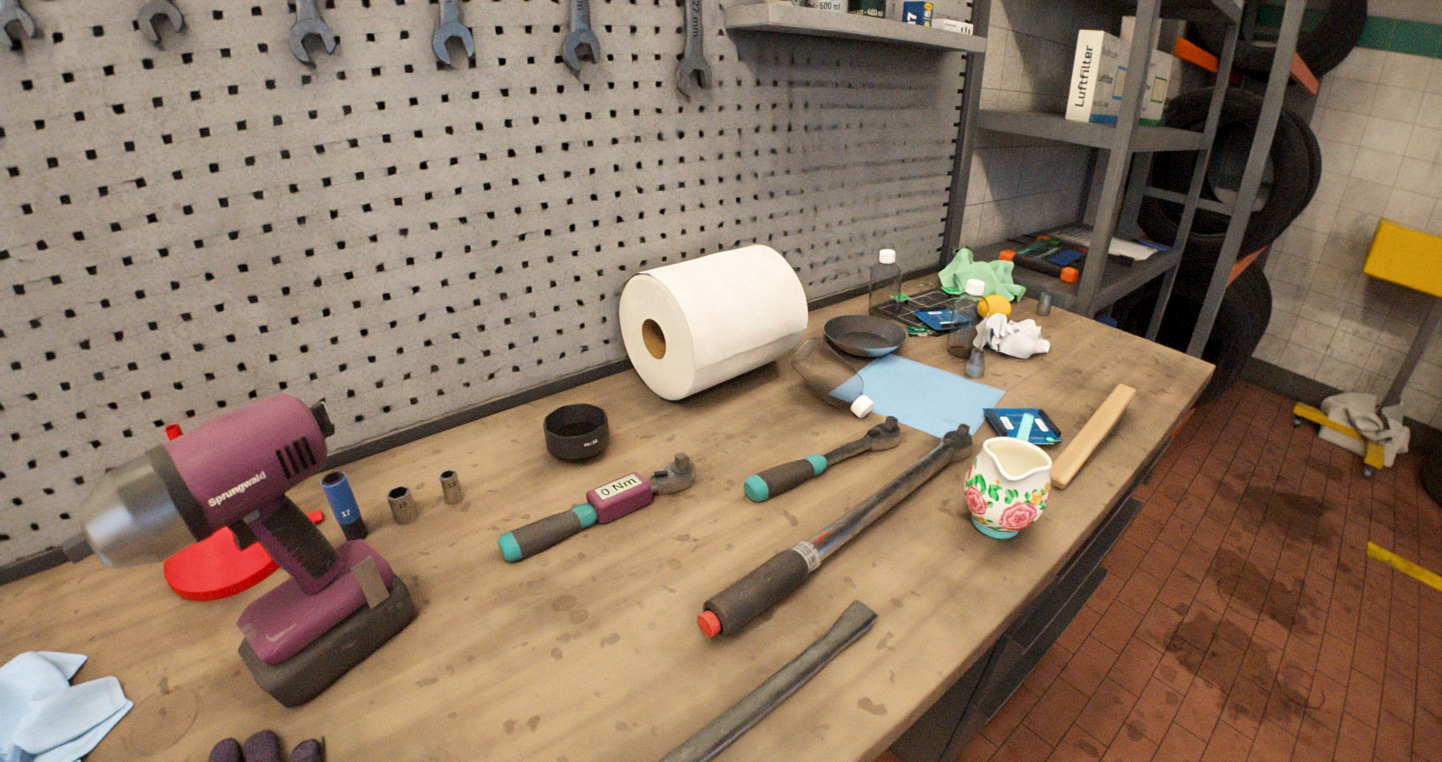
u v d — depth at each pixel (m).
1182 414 0.873
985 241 1.594
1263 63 1.805
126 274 0.499
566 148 0.784
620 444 0.782
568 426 0.782
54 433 0.496
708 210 0.946
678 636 0.516
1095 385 0.925
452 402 0.804
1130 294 2.354
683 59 0.795
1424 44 1.736
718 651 0.501
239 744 0.383
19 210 0.414
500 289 0.784
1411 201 1.969
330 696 0.439
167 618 0.488
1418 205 1.950
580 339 0.896
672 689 0.467
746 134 0.930
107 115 0.437
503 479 0.713
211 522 0.342
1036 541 0.611
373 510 0.654
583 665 0.486
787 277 0.884
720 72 0.853
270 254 0.588
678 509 0.669
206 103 0.490
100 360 0.507
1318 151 2.037
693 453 0.765
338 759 0.391
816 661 0.481
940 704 1.064
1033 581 0.561
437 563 0.585
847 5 0.851
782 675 0.469
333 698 0.438
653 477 0.691
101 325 0.498
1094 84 1.128
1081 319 1.184
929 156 1.248
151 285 0.519
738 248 1.018
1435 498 1.849
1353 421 2.163
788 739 0.427
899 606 0.542
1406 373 2.051
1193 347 1.797
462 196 0.702
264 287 0.596
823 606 0.545
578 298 0.866
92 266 0.489
